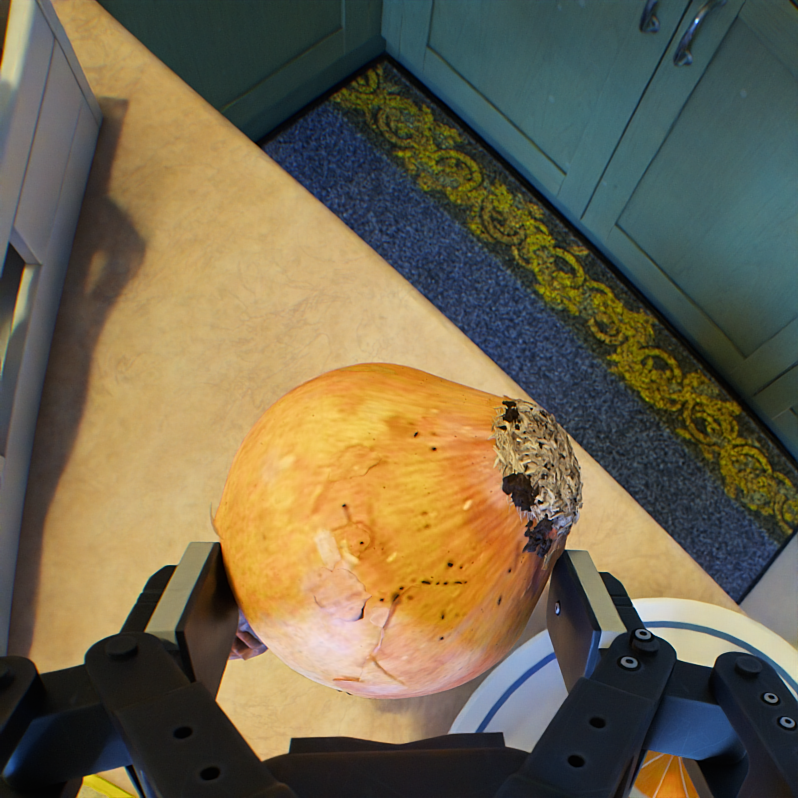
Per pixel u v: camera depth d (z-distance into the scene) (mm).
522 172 1225
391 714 335
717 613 360
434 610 124
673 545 378
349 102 1126
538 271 1250
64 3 272
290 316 314
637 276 1203
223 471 308
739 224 977
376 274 325
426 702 340
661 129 907
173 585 118
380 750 94
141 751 78
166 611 111
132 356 293
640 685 112
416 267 1183
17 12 213
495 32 927
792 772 101
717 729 123
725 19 715
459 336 339
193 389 302
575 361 1278
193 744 81
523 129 1070
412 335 331
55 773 99
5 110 214
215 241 301
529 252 1243
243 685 315
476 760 94
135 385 294
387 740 335
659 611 352
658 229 1086
